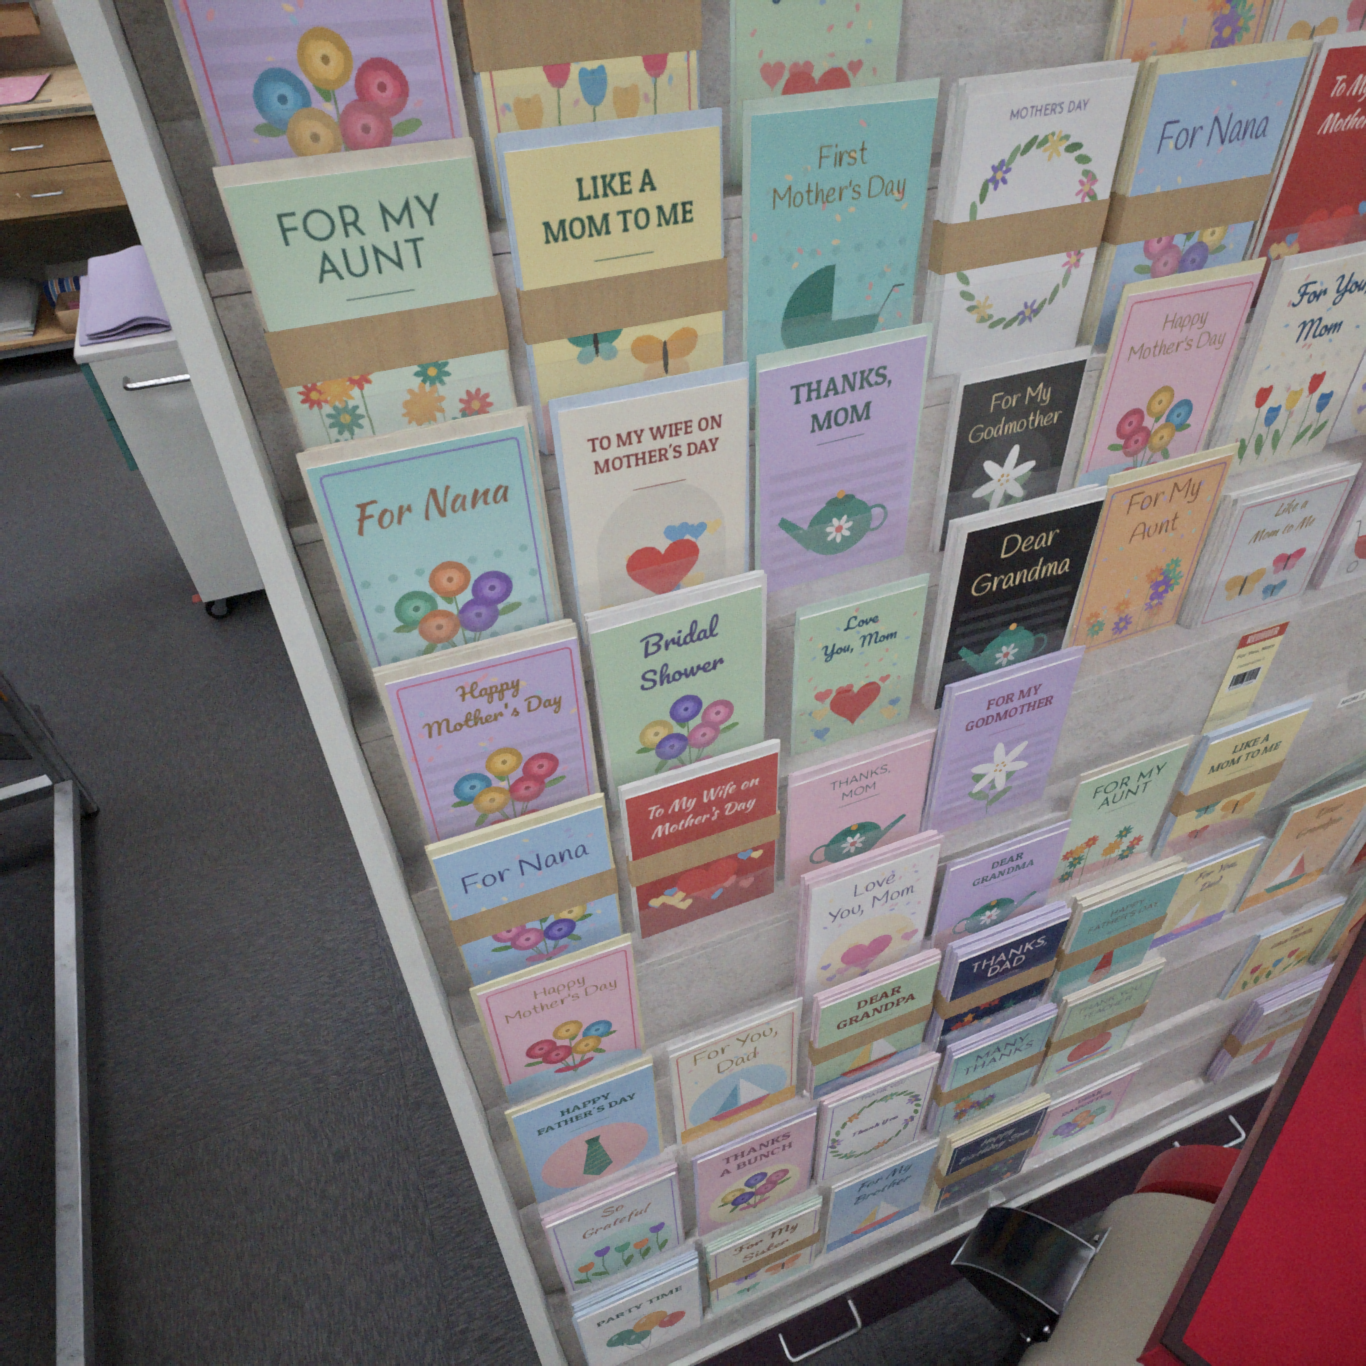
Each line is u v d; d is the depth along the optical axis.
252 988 1.879
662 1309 1.000
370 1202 1.604
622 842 0.755
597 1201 0.881
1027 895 0.961
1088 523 0.760
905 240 0.640
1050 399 0.719
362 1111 1.710
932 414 0.699
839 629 0.727
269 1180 1.629
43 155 3.173
